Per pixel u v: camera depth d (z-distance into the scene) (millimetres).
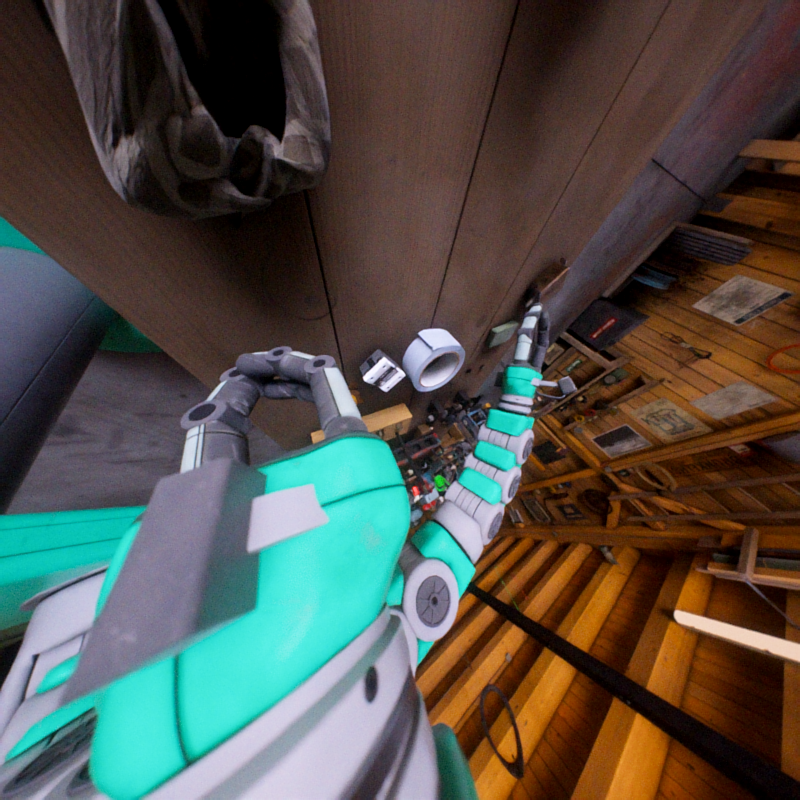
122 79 60
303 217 133
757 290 1760
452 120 130
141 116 67
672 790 1358
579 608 2677
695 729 1307
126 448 985
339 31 91
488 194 177
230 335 169
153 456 1102
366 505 54
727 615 2001
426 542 262
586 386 2661
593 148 189
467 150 146
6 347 301
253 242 131
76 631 239
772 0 775
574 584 3384
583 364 2939
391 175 137
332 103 104
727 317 1924
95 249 105
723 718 1498
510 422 316
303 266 154
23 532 213
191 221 113
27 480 879
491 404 4264
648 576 2810
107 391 757
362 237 158
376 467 63
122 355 693
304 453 60
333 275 170
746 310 1831
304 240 143
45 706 205
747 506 2159
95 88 64
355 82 103
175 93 66
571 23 121
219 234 121
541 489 4603
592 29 127
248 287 149
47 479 919
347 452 59
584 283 1897
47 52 70
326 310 191
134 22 55
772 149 1335
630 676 1806
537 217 221
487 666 2705
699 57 170
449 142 138
